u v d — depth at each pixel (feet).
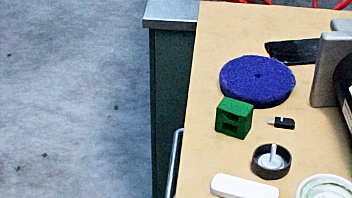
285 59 3.733
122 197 7.227
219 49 3.857
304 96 3.488
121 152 7.841
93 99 8.694
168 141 5.894
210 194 2.887
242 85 3.435
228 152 3.117
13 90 8.839
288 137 3.210
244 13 4.215
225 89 3.439
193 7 5.180
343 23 3.413
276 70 3.548
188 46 5.197
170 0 5.271
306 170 3.015
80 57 9.518
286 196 2.877
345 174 2.992
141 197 7.232
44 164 7.643
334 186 2.870
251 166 3.038
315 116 3.348
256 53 3.827
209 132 3.237
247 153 3.112
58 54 9.580
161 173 6.175
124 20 10.400
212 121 3.308
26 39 9.921
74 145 7.932
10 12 10.616
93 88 8.896
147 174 7.537
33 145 7.917
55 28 10.190
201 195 2.882
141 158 7.759
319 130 3.255
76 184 7.381
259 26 4.083
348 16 4.215
